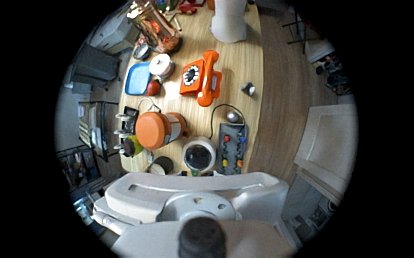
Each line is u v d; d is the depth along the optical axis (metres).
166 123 0.233
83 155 1.128
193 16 0.302
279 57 0.881
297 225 0.940
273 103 0.991
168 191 0.078
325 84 0.775
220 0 0.121
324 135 0.593
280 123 1.009
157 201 0.057
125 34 0.661
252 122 0.350
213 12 0.286
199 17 0.301
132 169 0.452
